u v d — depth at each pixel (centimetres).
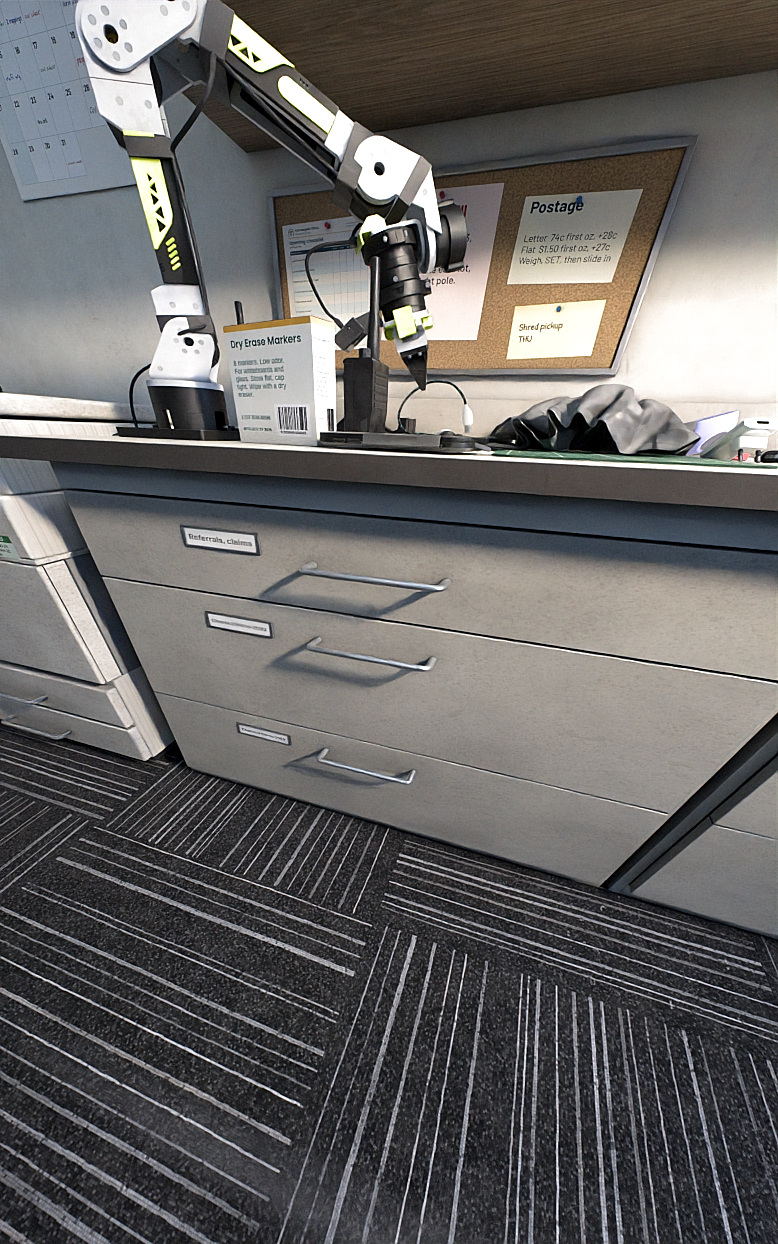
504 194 62.7
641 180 58.0
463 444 38.1
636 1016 60.6
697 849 60.0
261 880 77.0
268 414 47.7
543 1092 53.2
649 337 68.3
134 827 86.3
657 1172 47.7
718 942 70.0
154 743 95.5
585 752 54.9
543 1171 47.5
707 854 60.0
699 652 41.7
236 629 60.8
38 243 87.7
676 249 61.6
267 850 82.5
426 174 44.8
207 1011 59.5
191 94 57.4
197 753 90.4
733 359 66.9
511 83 53.7
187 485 48.1
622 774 55.4
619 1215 44.9
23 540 59.3
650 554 37.4
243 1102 51.6
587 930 71.0
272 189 71.2
